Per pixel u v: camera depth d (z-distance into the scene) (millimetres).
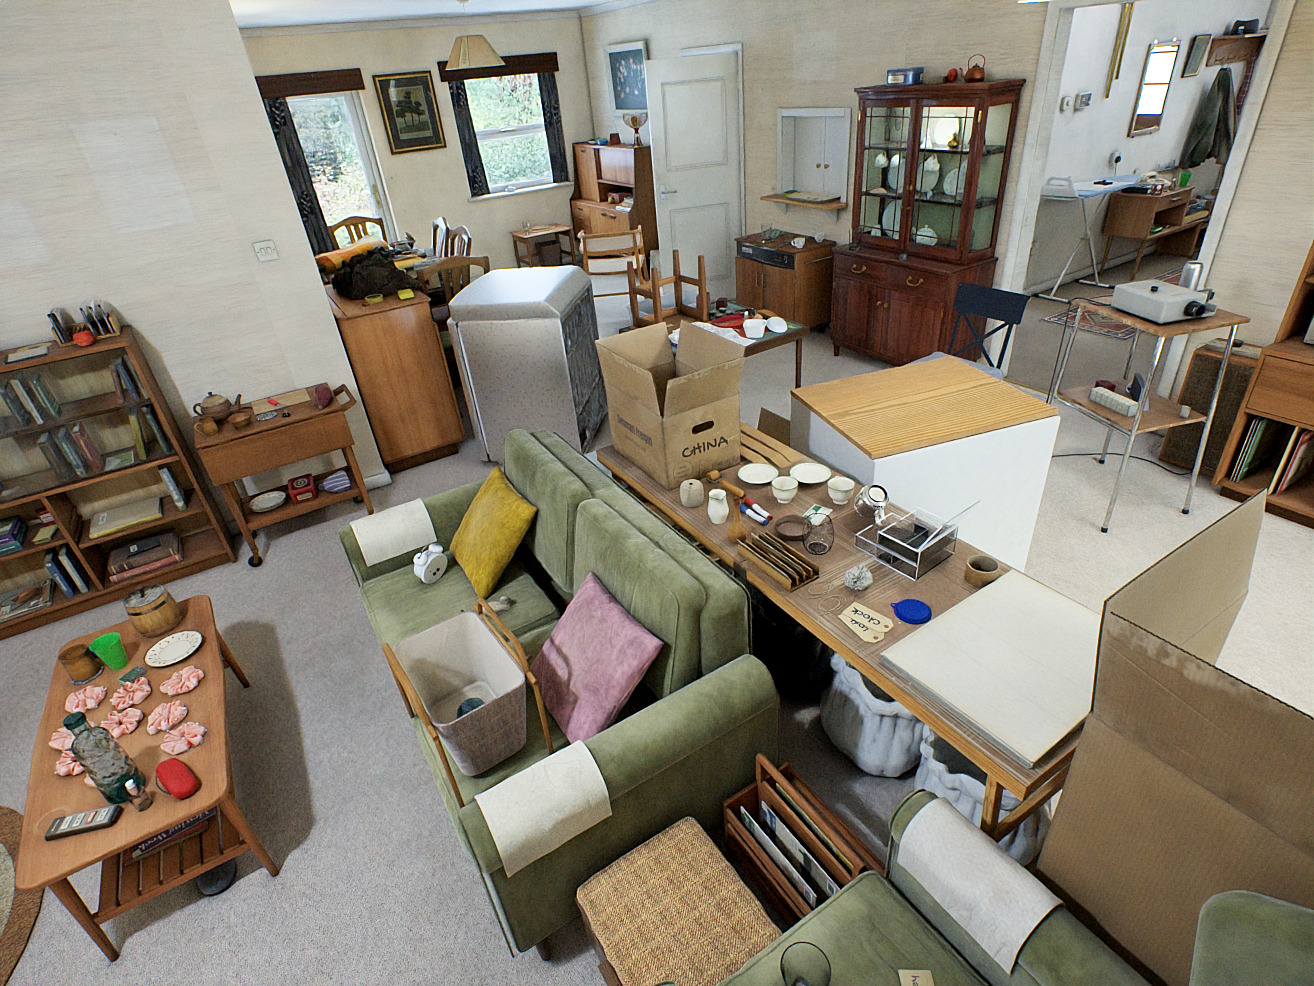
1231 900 943
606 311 6671
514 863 1526
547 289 3805
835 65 4873
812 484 2324
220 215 3181
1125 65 5495
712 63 5620
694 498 2237
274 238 3326
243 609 3206
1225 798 1008
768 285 5535
